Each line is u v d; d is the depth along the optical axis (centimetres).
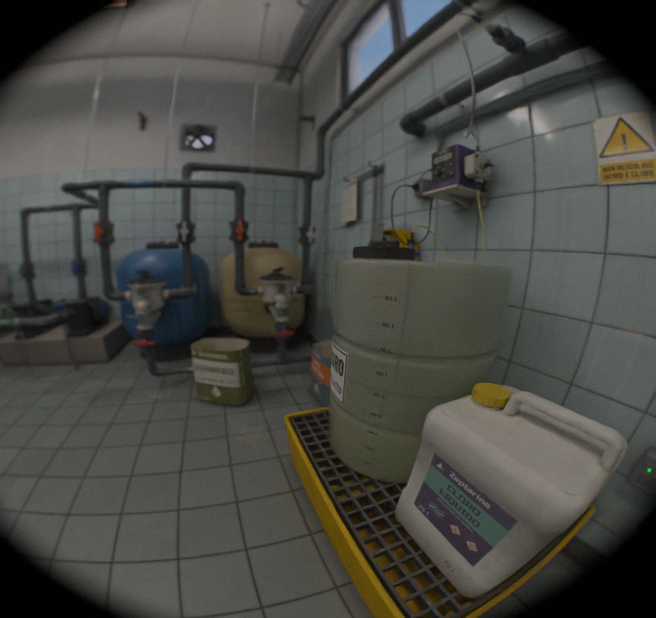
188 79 191.3
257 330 207.9
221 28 146.9
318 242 217.5
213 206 239.4
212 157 225.8
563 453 26.0
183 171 146.8
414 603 36.6
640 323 38.1
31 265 160.5
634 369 38.8
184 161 217.8
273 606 37.6
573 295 53.0
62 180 179.6
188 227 155.7
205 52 179.3
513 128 58.3
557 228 54.7
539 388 61.8
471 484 31.3
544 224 57.9
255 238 262.3
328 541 59.5
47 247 190.4
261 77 214.4
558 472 22.9
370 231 142.0
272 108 229.6
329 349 158.7
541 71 42.8
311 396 151.2
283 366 195.0
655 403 33.2
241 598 39.1
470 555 28.1
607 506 36.2
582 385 50.4
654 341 35.0
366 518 49.4
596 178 42.3
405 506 45.3
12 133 142.0
